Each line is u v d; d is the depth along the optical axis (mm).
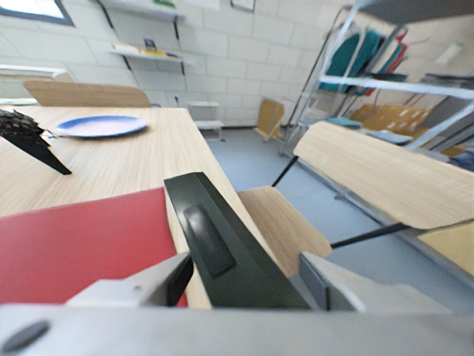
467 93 556
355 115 2875
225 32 1379
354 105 2826
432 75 691
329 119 1242
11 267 130
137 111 558
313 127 413
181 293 68
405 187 270
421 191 254
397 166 275
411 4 693
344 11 1545
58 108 501
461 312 651
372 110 2439
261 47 1568
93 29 1124
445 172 228
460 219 223
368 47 1513
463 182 215
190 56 1441
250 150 1792
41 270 130
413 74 2651
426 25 1964
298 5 1389
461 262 709
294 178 1387
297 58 1780
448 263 726
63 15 1076
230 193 236
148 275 61
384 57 1641
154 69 1433
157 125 456
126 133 366
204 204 95
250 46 1530
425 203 252
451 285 739
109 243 154
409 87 684
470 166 661
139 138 369
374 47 1460
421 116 2671
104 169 256
